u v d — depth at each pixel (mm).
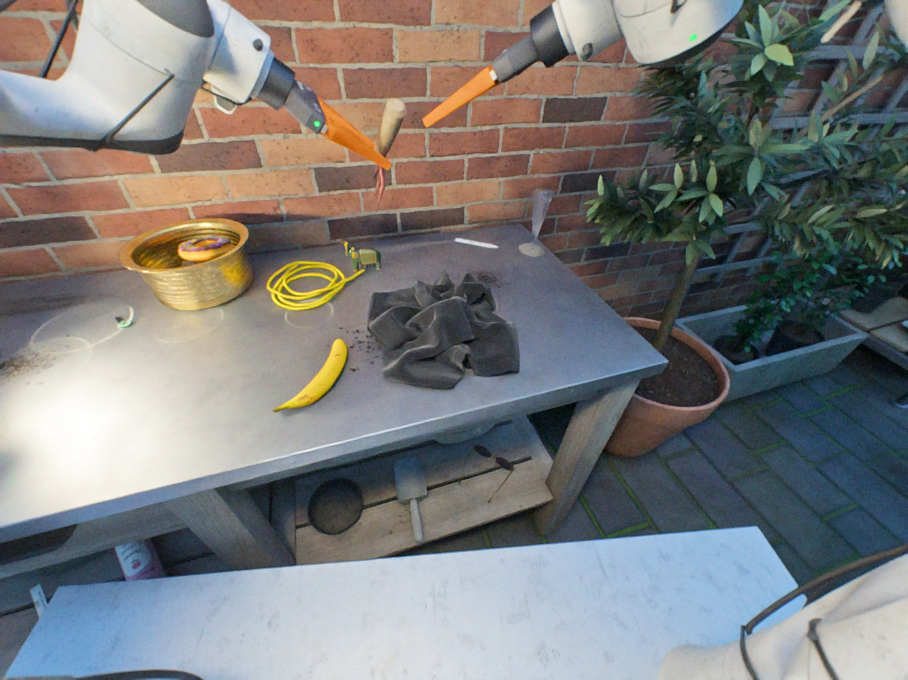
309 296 831
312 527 1013
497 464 1170
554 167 1119
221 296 795
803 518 1308
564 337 757
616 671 517
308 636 536
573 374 679
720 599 585
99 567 927
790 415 1653
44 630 533
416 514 1010
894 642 238
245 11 712
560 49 440
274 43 753
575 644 538
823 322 1675
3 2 330
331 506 1043
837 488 1404
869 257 820
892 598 280
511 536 1236
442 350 669
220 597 569
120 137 377
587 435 867
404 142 946
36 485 497
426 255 998
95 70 349
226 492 609
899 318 1858
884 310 1907
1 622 840
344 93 842
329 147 901
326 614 556
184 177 849
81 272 906
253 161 871
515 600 576
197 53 367
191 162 835
